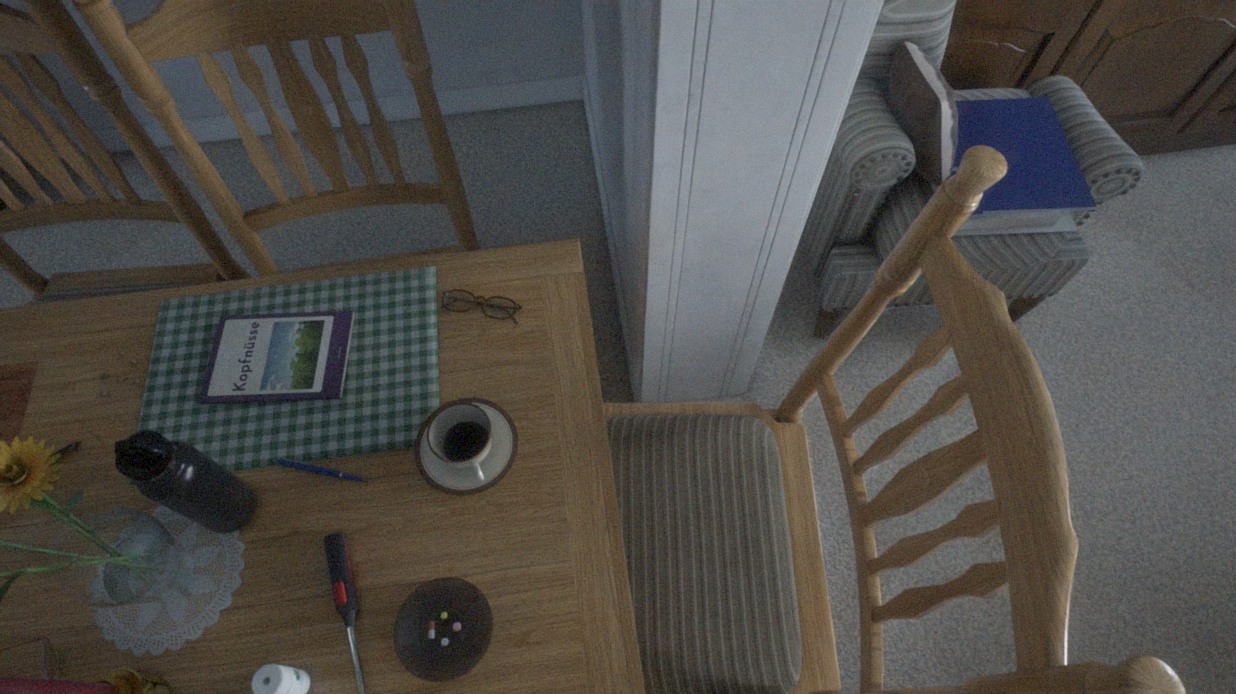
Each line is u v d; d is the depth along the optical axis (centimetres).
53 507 70.9
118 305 115.5
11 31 109.7
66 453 103.8
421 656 90.3
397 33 111.8
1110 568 166.6
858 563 108.2
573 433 103.9
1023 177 151.8
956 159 154.5
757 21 87.5
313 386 106.9
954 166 153.6
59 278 155.1
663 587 119.6
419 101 123.0
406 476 101.3
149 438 81.3
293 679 84.4
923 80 141.6
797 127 104.4
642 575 120.6
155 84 112.6
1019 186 150.7
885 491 102.2
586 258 210.0
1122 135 209.4
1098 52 180.4
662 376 172.5
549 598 93.3
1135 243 208.9
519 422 104.8
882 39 148.4
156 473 80.4
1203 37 180.0
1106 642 159.2
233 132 232.3
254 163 130.4
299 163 132.8
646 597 118.9
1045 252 160.4
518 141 231.9
